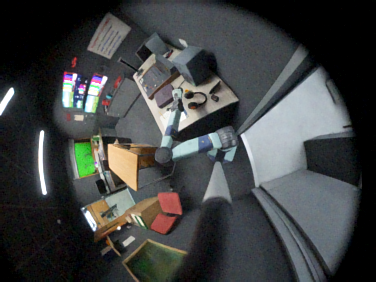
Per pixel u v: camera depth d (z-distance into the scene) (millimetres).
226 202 95
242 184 1117
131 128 2094
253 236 464
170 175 1725
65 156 1407
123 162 994
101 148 2100
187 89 495
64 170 1363
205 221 72
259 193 824
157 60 361
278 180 667
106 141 2549
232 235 634
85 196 1842
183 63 226
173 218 1304
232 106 452
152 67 458
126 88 1111
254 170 944
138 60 625
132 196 3235
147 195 2580
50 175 822
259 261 238
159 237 1133
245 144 918
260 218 575
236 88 286
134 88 1211
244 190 1117
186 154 400
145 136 1898
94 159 2343
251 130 790
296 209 226
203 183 1512
